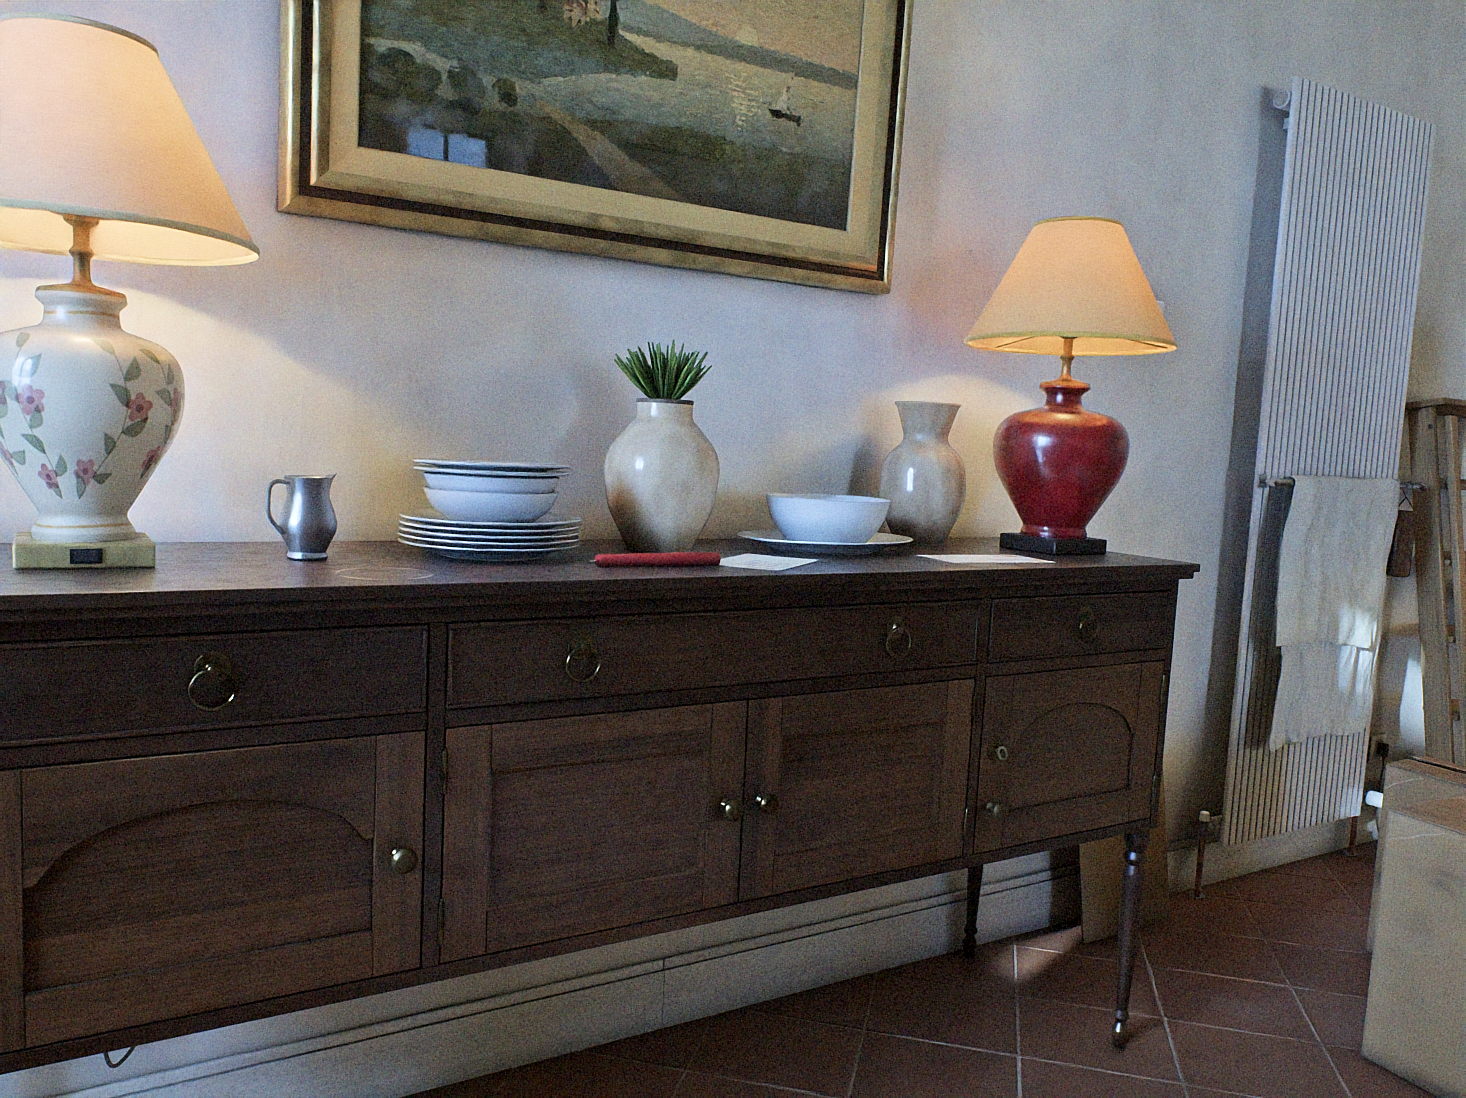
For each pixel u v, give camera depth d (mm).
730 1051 2132
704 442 1822
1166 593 2103
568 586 1441
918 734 1829
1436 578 3258
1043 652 1952
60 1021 1213
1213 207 2810
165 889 1260
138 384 1317
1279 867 3251
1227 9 2755
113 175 1217
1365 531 3034
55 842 1192
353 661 1334
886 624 1758
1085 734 2044
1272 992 2480
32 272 1538
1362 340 3055
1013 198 2458
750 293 2137
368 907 1384
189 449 1664
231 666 1263
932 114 2316
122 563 1351
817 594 1681
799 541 1861
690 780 1609
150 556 1366
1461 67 3324
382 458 1812
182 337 1642
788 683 1672
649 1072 2050
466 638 1403
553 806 1500
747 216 2075
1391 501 3080
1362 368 3069
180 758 1246
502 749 1445
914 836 1841
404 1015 1938
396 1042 1921
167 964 1270
